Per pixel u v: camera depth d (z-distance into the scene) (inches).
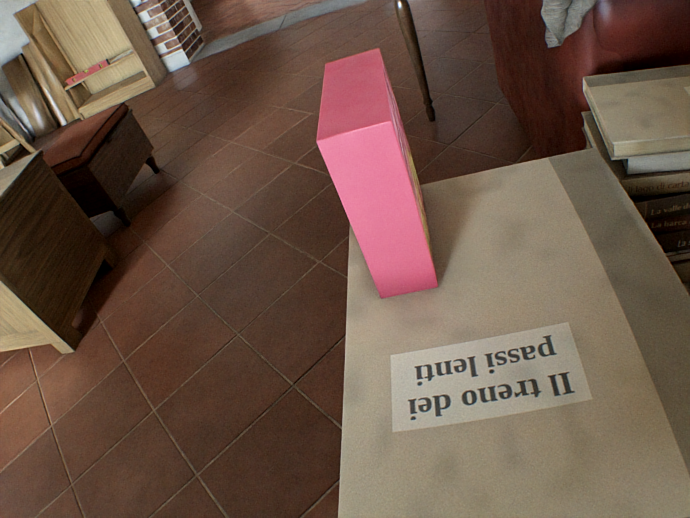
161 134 100.70
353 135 12.73
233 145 81.56
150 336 52.99
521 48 37.92
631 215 15.79
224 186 71.75
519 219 17.70
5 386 56.20
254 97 95.51
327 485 33.62
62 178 66.62
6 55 138.36
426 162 58.16
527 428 12.07
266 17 151.78
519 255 16.48
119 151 73.31
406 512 11.63
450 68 75.29
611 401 11.61
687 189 18.45
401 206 14.36
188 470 38.38
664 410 10.81
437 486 11.86
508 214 18.10
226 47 138.87
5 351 62.29
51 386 52.78
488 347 14.37
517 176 19.49
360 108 13.46
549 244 16.31
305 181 64.50
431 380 14.29
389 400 14.32
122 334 55.00
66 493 40.42
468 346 14.67
